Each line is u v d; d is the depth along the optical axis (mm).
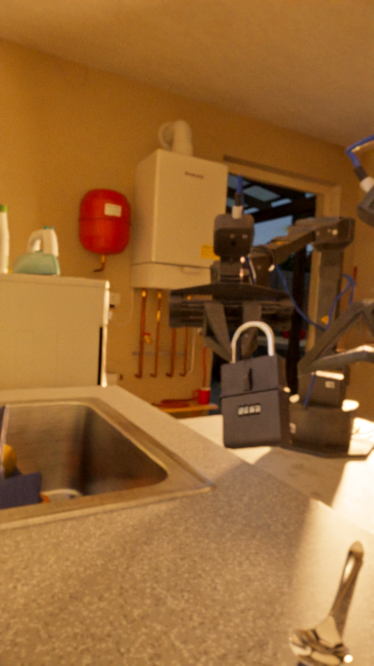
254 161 2923
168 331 2730
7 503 601
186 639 295
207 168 2388
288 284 7332
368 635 308
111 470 784
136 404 965
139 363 2576
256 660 281
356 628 315
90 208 2195
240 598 340
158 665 273
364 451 821
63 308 1131
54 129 2306
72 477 941
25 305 1086
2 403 897
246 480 574
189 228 2368
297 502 517
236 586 354
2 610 313
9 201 2233
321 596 348
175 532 433
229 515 475
